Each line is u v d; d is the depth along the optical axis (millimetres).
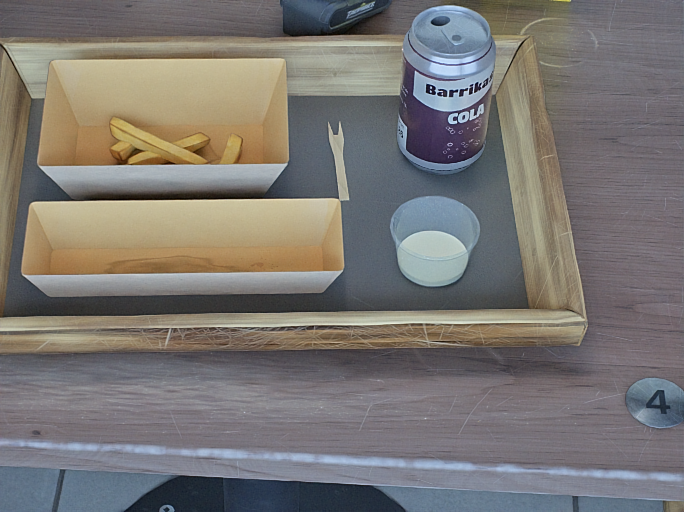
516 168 1245
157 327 1096
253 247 1196
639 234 1226
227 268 1181
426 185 1244
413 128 1221
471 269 1187
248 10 1394
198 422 1098
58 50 1289
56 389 1114
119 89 1267
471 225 1217
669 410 1113
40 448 1085
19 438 1085
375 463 1081
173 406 1106
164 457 1086
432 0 1409
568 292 1125
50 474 1987
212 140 1272
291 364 1133
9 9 1387
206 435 1091
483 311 1110
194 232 1189
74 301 1157
